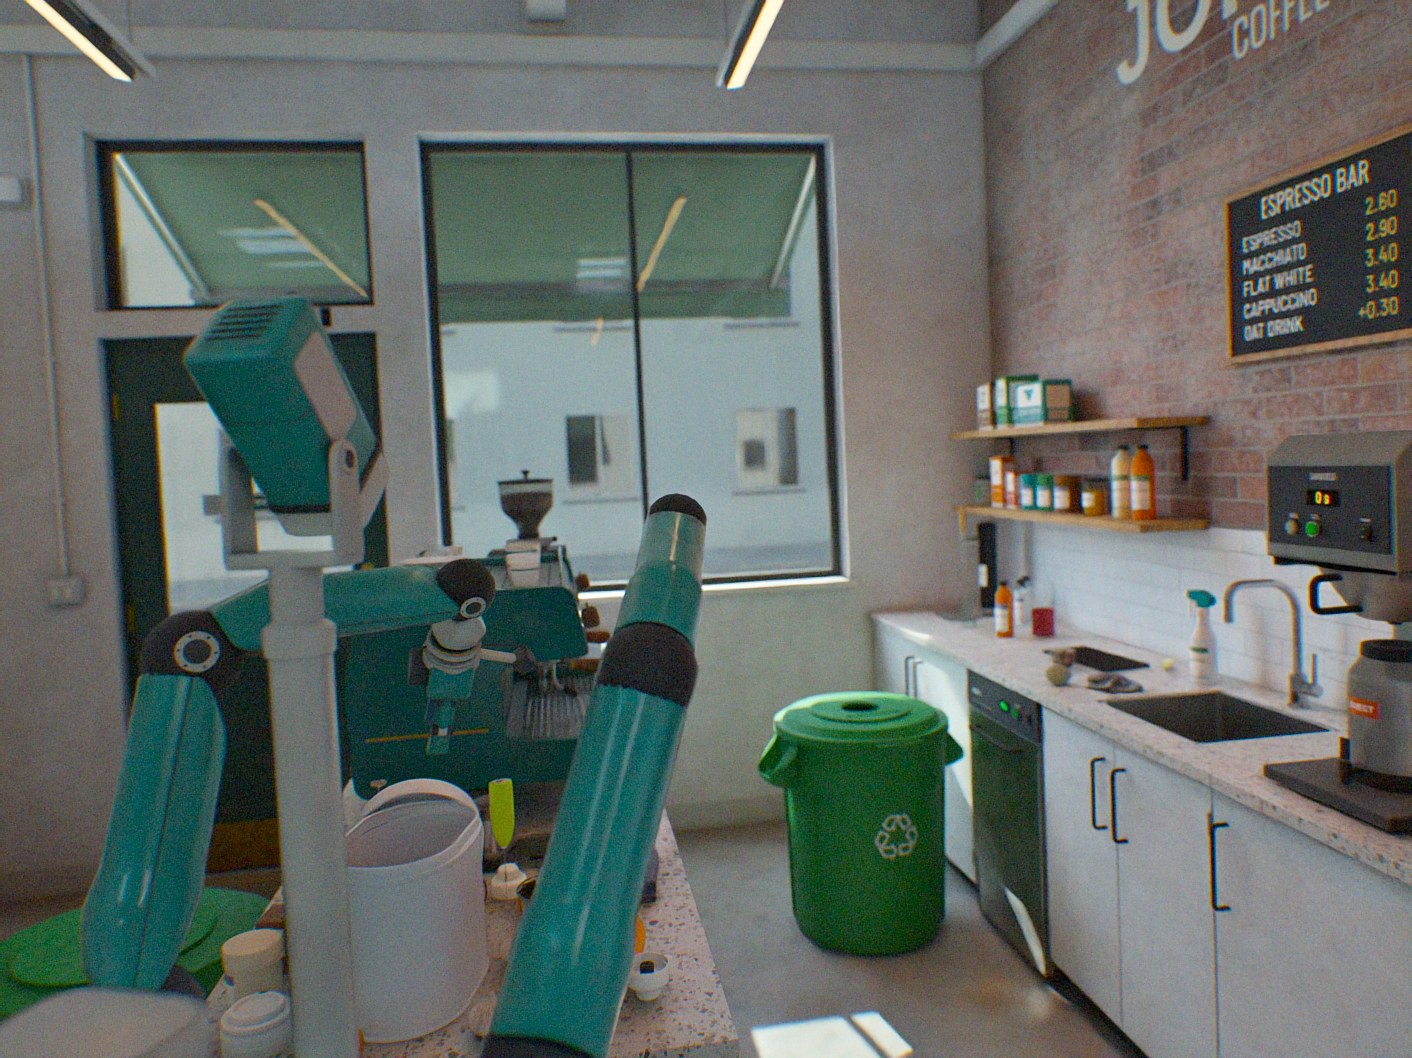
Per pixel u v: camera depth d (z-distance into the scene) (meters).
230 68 3.925
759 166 4.875
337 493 0.806
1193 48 2.992
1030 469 4.163
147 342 3.971
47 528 3.884
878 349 4.392
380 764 1.921
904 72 4.362
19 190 3.772
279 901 1.683
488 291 5.580
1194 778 2.166
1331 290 2.489
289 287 5.411
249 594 1.020
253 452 0.811
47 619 3.896
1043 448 4.043
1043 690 2.886
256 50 3.891
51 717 3.912
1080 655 3.291
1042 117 3.908
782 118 4.284
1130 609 3.465
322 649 0.821
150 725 0.938
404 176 4.045
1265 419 2.774
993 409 4.068
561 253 5.385
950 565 4.484
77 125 3.845
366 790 1.919
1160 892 2.353
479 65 4.075
